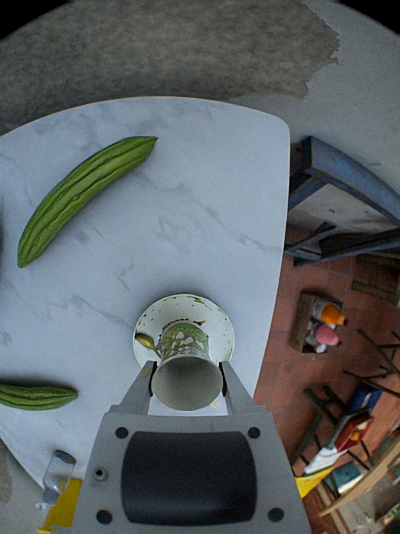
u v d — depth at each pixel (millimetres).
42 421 239
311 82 76
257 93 121
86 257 170
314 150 191
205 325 206
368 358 1341
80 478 311
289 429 1486
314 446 1716
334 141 172
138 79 97
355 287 1029
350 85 54
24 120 93
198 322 205
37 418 236
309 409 1426
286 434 1509
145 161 143
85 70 57
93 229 161
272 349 1144
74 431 252
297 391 1315
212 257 188
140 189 154
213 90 126
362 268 1027
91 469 60
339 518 1606
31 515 254
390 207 230
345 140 157
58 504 237
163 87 118
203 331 209
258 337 227
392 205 228
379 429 2059
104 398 233
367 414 867
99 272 178
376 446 2394
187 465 54
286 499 54
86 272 176
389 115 62
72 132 112
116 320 198
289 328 1108
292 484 59
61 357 204
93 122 112
